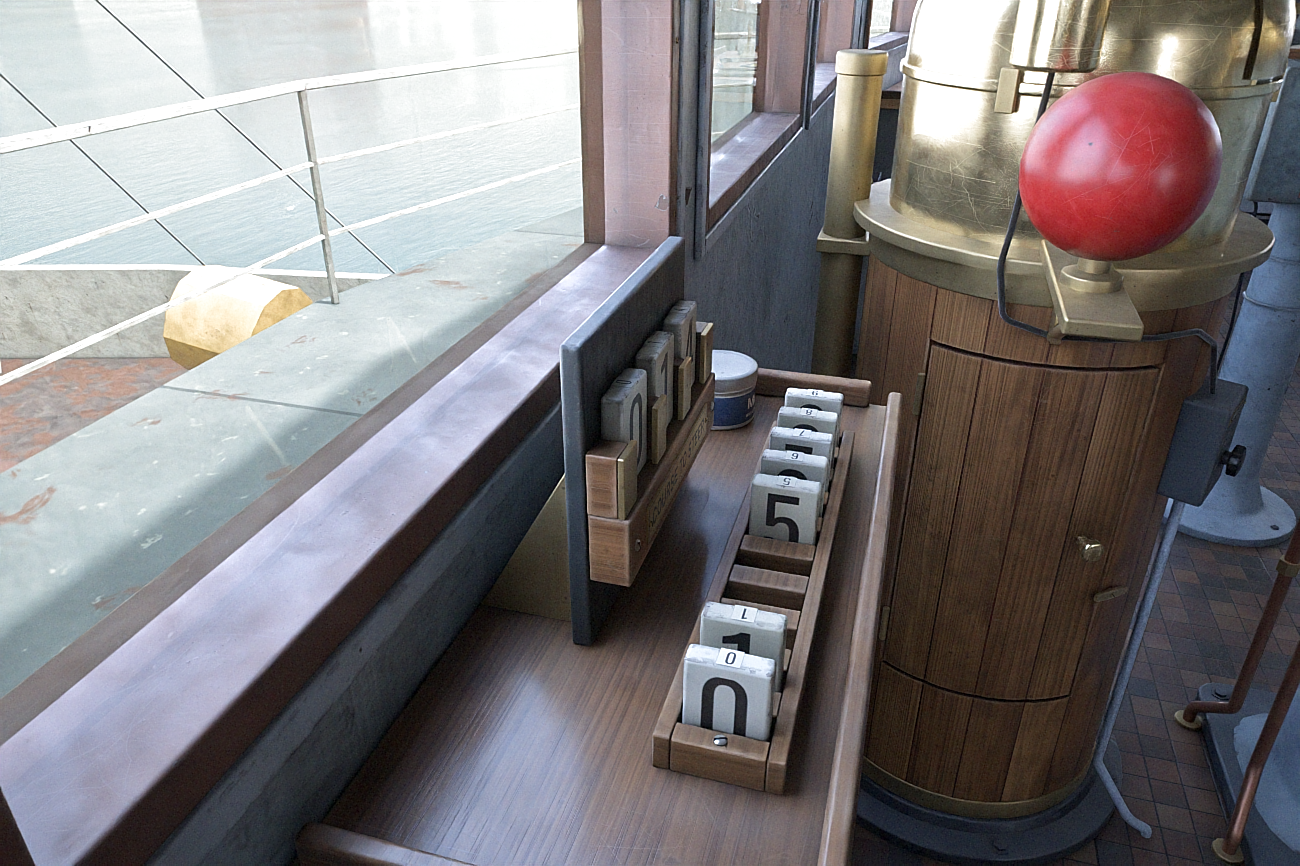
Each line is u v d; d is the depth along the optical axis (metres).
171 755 0.343
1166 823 1.589
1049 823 1.552
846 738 0.463
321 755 0.445
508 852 0.432
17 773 0.335
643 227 0.926
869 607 0.556
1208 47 1.019
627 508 0.511
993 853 1.507
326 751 0.448
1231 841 1.515
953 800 1.529
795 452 0.648
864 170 1.346
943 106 1.163
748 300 1.466
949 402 1.259
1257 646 1.591
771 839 0.438
